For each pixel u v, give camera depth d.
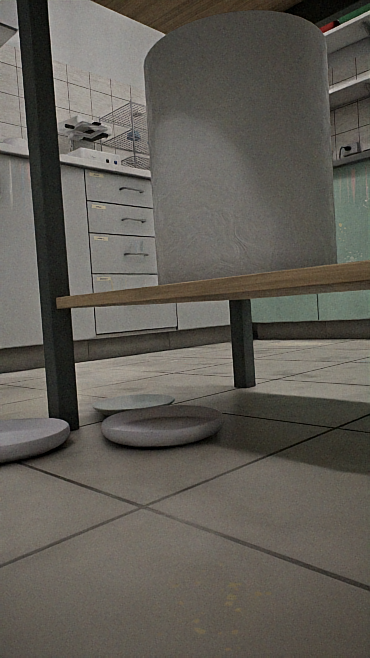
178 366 1.860
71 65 2.887
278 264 0.781
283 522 0.480
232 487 0.581
